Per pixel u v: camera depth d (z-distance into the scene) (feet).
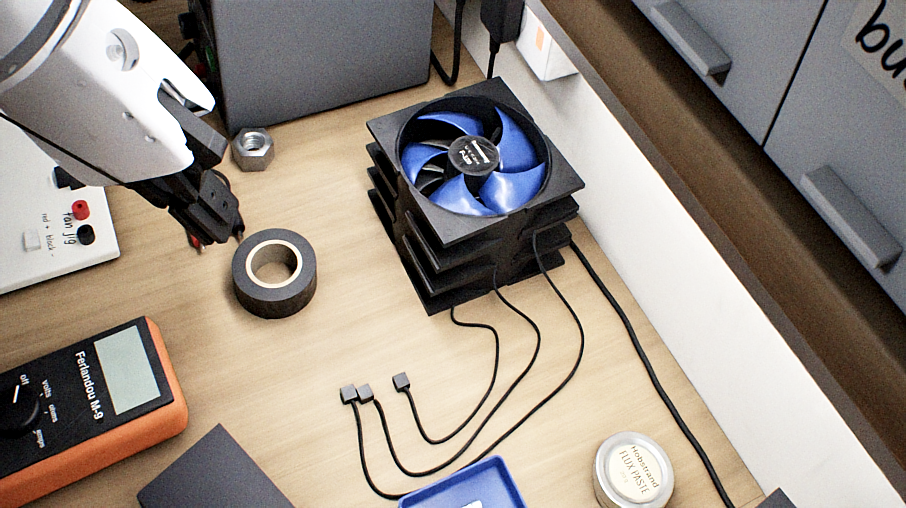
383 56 2.330
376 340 1.940
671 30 0.763
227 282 1.999
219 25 2.020
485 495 1.728
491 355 1.945
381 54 2.322
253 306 1.925
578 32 0.905
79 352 1.717
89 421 1.627
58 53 1.343
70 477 1.624
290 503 1.605
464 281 1.958
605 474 1.709
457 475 1.710
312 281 1.959
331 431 1.790
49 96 1.418
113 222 2.076
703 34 0.760
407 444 1.789
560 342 1.985
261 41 2.108
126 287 1.963
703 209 0.836
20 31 1.301
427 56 2.407
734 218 0.747
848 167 0.651
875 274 0.653
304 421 1.798
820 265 0.671
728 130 0.760
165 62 1.494
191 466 1.633
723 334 1.805
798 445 1.666
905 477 0.676
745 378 1.772
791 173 0.710
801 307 0.696
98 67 1.379
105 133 1.485
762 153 0.745
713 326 1.831
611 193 2.080
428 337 1.959
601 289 2.081
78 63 1.360
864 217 0.637
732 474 1.815
